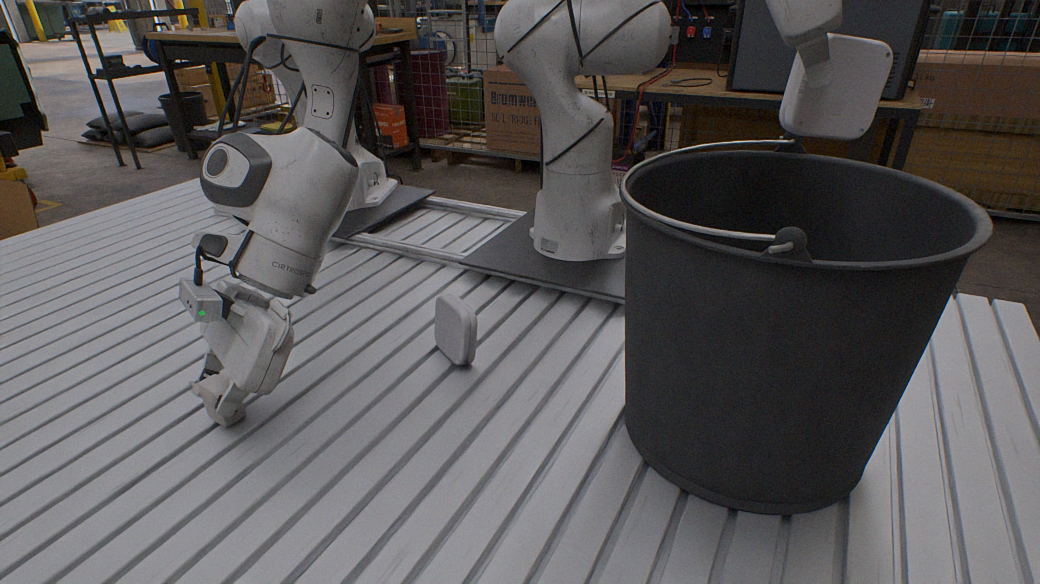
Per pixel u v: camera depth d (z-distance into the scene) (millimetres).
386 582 496
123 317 893
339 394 722
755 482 530
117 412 697
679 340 499
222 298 641
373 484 592
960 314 873
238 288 707
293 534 540
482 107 5018
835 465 519
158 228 1209
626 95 2737
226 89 4724
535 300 917
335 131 774
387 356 794
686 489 574
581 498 587
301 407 699
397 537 535
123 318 890
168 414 692
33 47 12710
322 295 943
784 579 492
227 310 648
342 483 593
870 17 2226
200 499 578
